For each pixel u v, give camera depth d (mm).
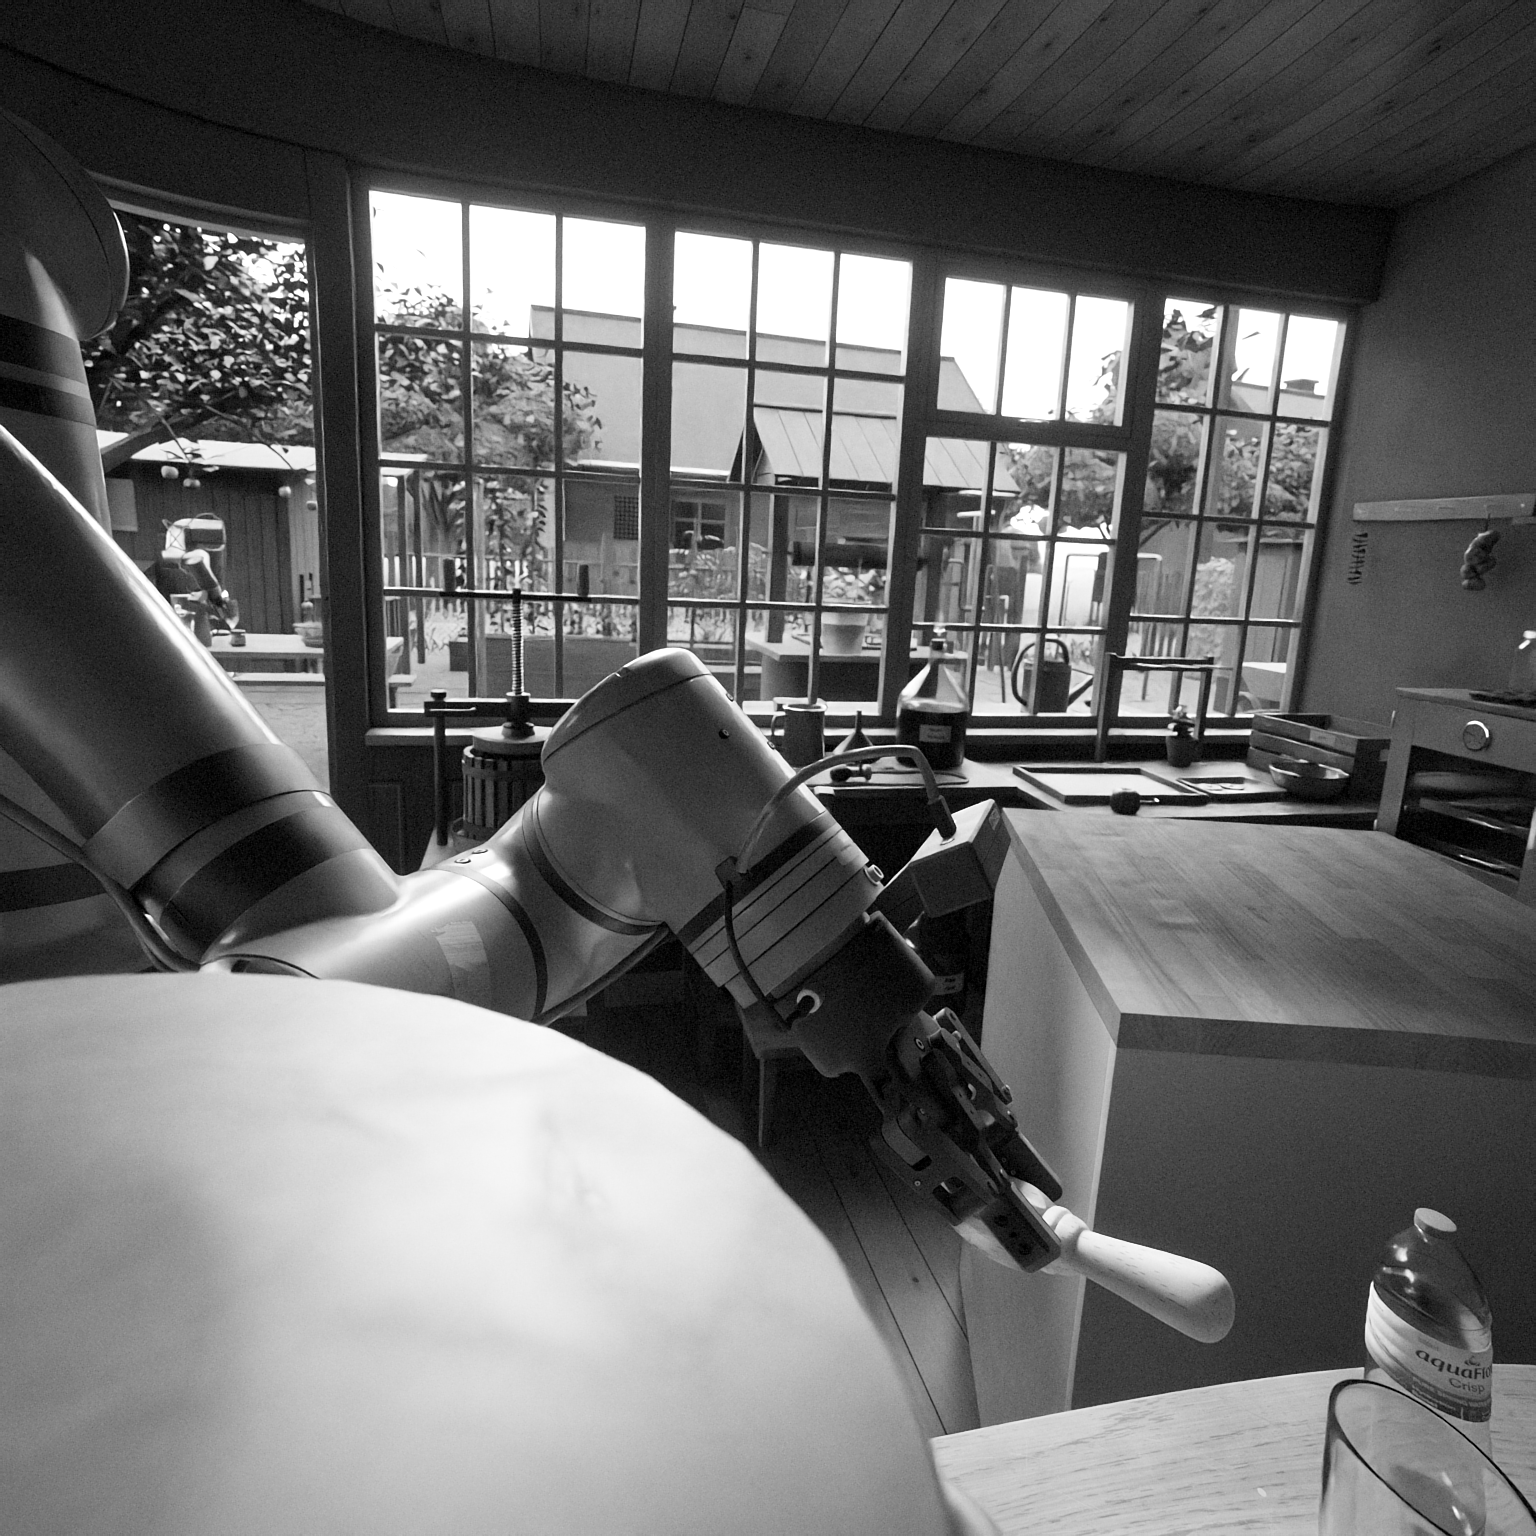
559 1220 128
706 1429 100
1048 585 3012
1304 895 1307
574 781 475
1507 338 2645
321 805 434
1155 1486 603
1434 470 2826
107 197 2251
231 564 8261
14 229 614
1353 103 2366
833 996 457
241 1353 101
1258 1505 604
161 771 403
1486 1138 944
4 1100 146
